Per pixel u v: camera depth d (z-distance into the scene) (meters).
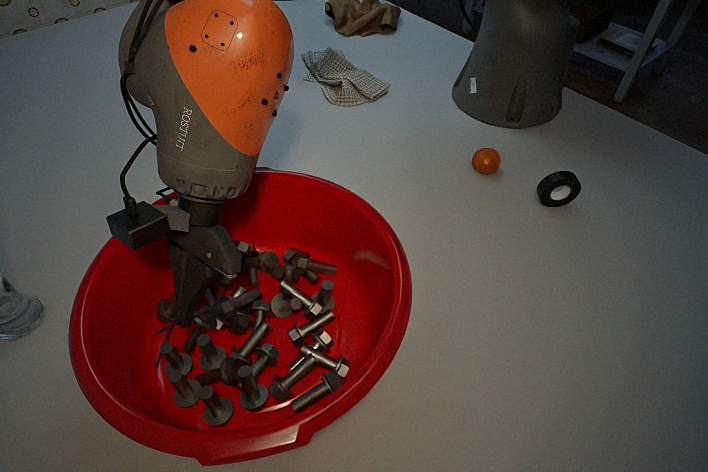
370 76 1.065
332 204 0.650
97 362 0.480
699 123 2.496
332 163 0.887
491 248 0.743
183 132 0.432
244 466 0.530
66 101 1.038
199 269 0.515
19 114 1.006
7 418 0.569
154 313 0.647
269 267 0.668
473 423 0.560
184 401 0.561
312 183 0.648
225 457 0.409
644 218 0.784
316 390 0.551
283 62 0.442
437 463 0.530
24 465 0.533
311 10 1.348
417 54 1.168
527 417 0.564
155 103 0.433
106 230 0.776
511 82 0.908
